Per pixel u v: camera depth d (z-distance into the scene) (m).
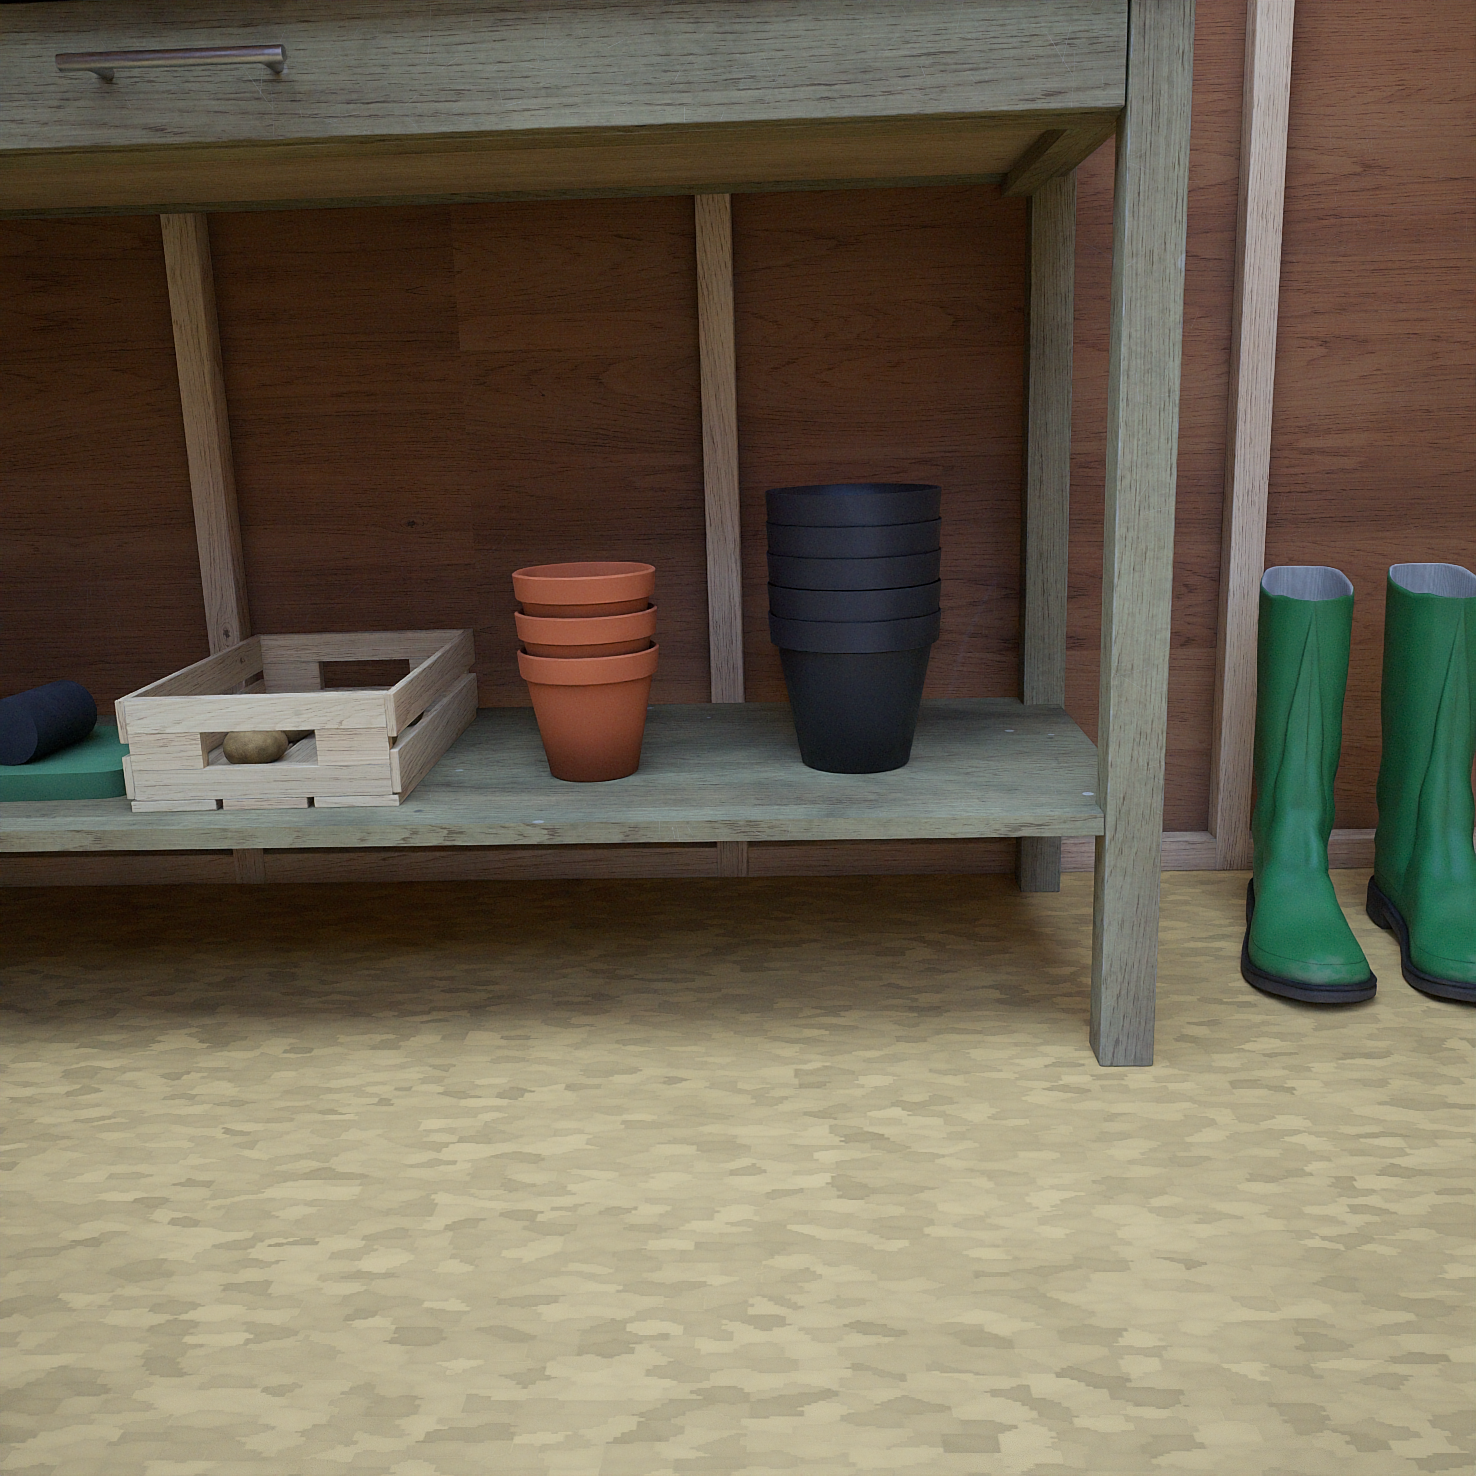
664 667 1.678
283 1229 0.987
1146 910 1.157
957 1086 1.164
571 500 1.638
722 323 1.550
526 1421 0.793
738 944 1.484
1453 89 1.502
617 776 1.295
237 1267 0.945
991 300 1.569
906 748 1.307
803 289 1.575
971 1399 0.800
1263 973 1.314
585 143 1.095
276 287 1.598
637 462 1.625
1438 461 1.588
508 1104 1.156
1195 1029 1.255
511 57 1.034
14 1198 1.037
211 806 1.232
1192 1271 0.910
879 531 1.213
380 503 1.648
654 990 1.373
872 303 1.575
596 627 1.234
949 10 1.015
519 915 1.588
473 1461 0.764
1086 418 1.594
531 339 1.599
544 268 1.581
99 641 1.700
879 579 1.224
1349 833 1.669
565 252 1.576
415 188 1.411
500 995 1.372
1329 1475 0.736
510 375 1.609
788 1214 0.988
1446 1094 1.127
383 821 1.185
